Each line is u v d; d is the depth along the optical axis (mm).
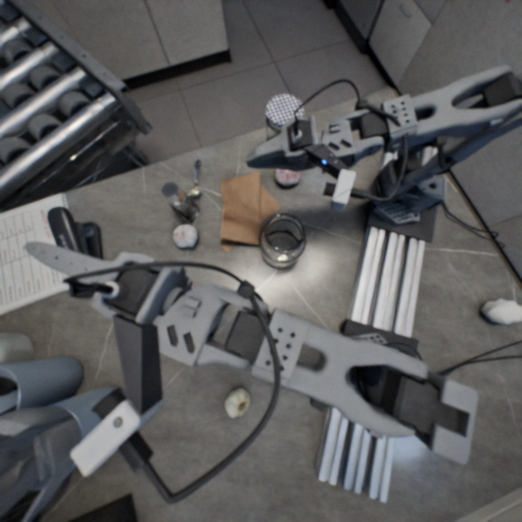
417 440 393
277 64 1761
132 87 1685
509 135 1100
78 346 426
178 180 508
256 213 472
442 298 450
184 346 156
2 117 729
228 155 523
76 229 413
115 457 385
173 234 478
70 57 797
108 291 134
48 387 340
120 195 498
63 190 1504
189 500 372
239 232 448
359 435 368
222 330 434
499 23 995
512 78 221
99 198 497
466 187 1382
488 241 478
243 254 469
